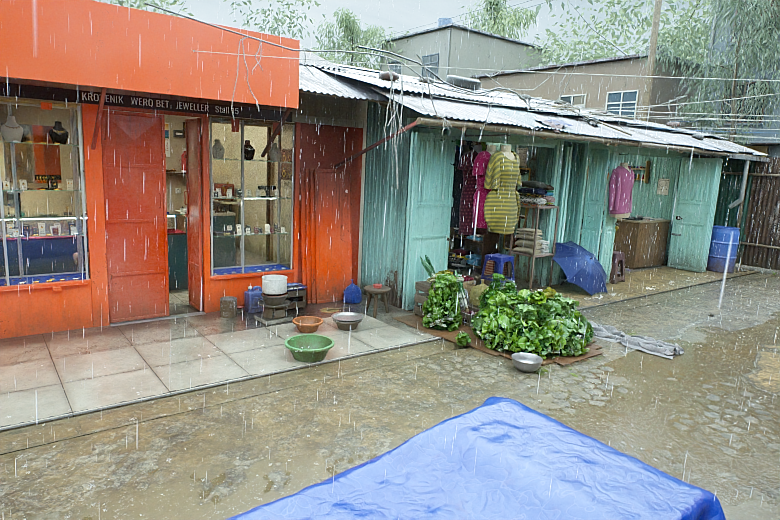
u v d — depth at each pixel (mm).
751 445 3539
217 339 4991
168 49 4480
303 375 4294
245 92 4924
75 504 2621
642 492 2053
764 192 10143
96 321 5167
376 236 6639
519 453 2285
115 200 5113
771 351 5504
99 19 4155
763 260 10226
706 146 8715
